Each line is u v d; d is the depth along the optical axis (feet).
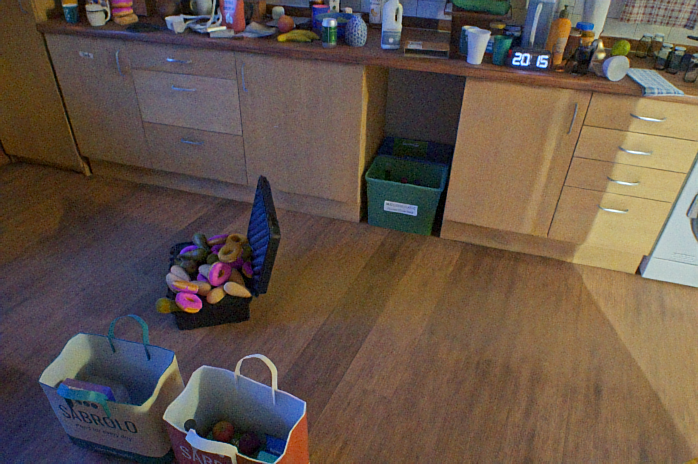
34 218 8.390
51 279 7.092
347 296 7.001
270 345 6.197
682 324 6.709
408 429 5.269
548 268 7.673
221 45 7.172
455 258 7.817
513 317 6.744
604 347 6.323
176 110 8.120
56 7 8.214
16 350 5.973
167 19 7.589
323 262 7.630
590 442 5.184
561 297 7.114
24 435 5.036
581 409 5.529
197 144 8.264
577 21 7.459
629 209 6.885
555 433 5.267
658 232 6.949
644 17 7.005
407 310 6.800
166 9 7.986
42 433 5.065
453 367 5.992
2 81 8.840
